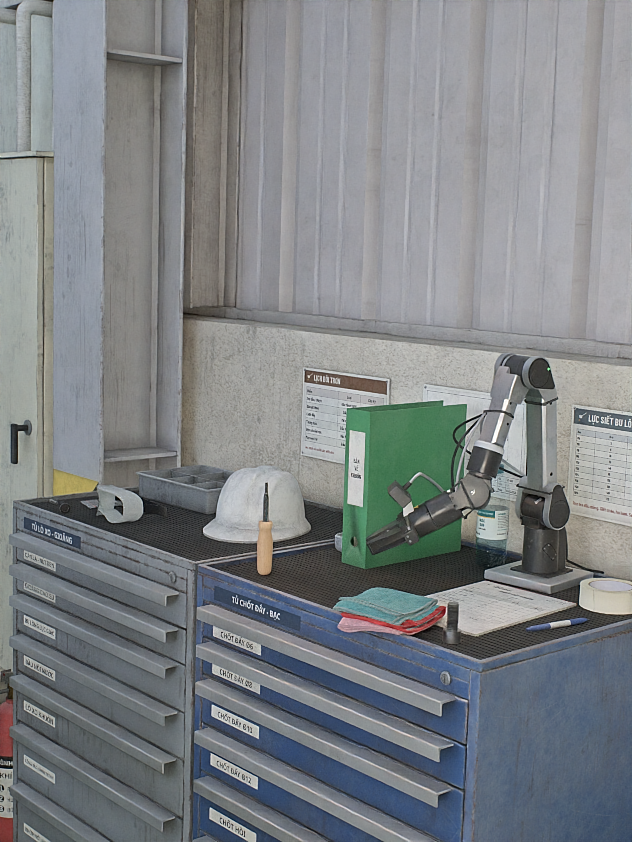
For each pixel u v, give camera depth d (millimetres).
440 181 3095
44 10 3966
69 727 2999
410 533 2376
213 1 3620
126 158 3497
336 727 2282
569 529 2663
